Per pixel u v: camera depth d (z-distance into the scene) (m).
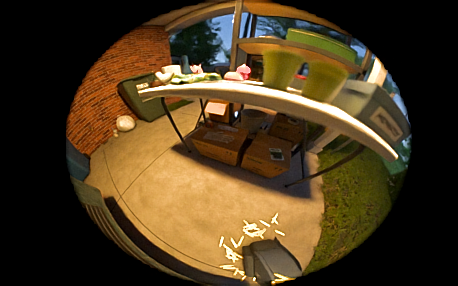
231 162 0.707
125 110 1.014
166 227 0.315
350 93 0.111
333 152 0.904
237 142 0.593
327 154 0.897
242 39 0.242
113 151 0.680
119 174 0.499
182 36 3.239
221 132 0.649
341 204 0.428
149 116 1.175
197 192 0.559
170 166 0.694
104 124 0.688
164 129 1.115
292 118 0.685
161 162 0.711
